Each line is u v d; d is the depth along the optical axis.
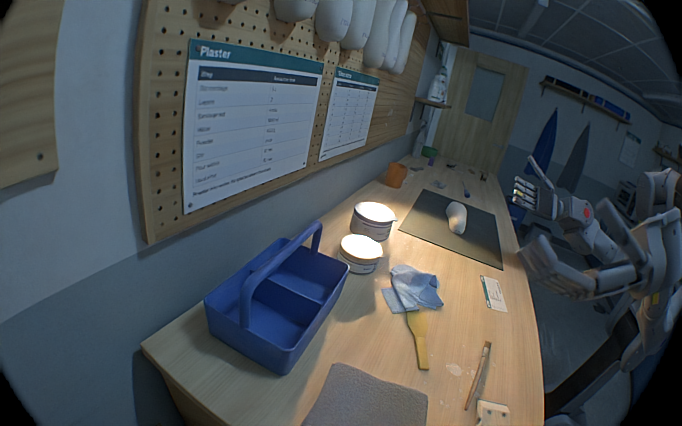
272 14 0.392
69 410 0.239
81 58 0.200
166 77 0.286
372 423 0.309
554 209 0.673
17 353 0.163
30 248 0.199
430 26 1.352
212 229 0.486
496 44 2.962
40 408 0.170
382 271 0.680
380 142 1.197
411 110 1.569
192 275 0.472
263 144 0.498
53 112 0.187
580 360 1.392
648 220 0.191
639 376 0.851
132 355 0.376
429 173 1.597
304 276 0.600
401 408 0.332
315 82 0.574
